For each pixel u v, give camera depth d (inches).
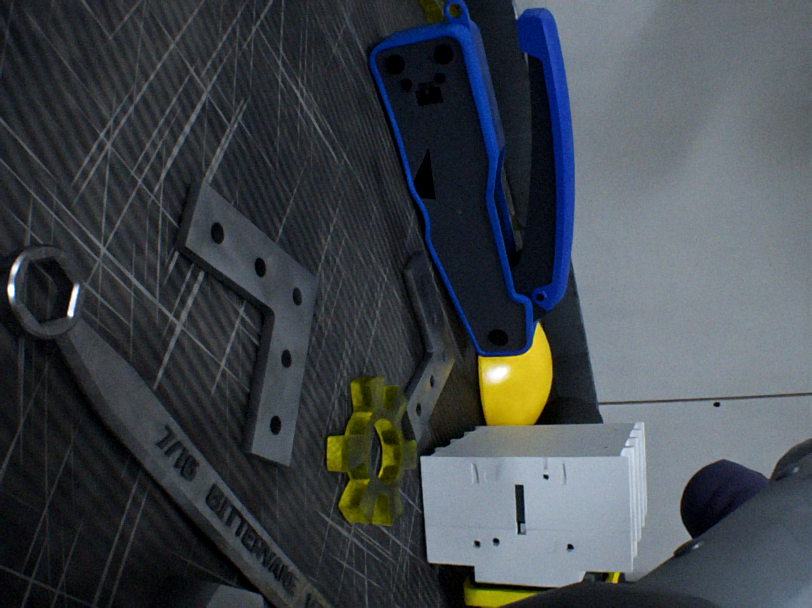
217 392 6.90
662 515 29.71
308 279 8.33
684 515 4.11
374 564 9.78
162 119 6.35
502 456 11.00
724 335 23.10
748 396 24.48
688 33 17.49
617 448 10.80
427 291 11.94
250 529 6.81
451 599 12.54
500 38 16.28
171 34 6.49
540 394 15.69
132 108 5.97
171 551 6.03
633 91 18.97
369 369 10.13
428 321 11.88
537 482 10.70
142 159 6.08
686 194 20.41
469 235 12.16
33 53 4.91
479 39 10.75
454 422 13.33
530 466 10.74
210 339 6.86
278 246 7.77
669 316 23.30
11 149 4.73
